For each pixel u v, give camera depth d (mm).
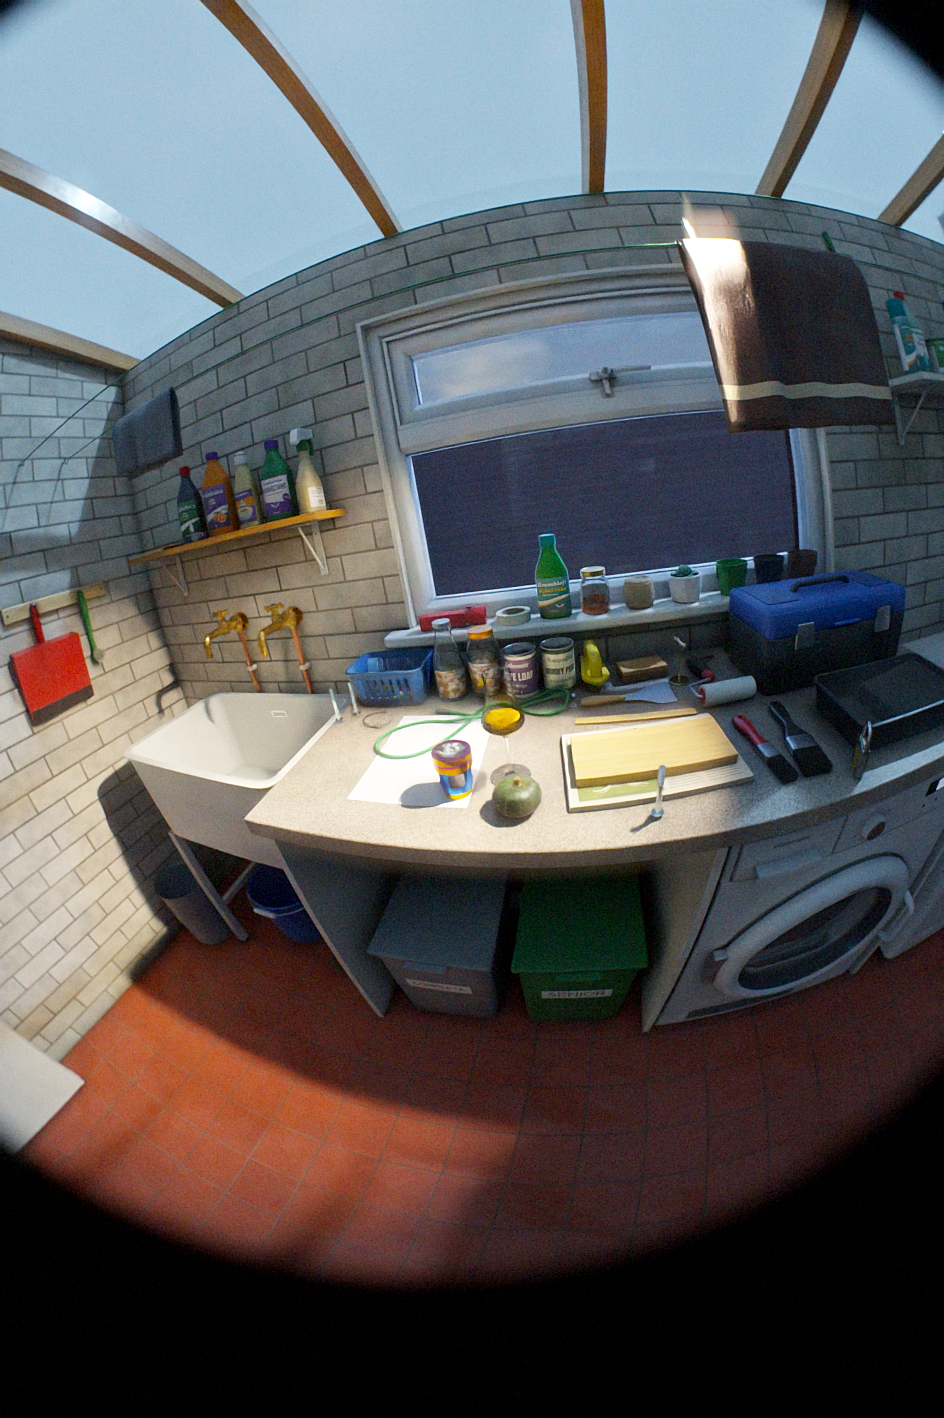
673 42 237
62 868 746
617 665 895
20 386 810
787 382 503
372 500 1070
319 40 296
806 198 559
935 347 435
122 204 552
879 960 347
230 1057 568
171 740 1069
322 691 1243
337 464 1074
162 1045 541
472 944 710
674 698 733
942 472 587
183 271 828
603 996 606
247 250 895
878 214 447
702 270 487
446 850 494
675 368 843
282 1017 751
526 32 299
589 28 244
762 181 564
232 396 1115
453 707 918
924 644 593
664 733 595
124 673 1197
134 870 998
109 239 597
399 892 902
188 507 1108
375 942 743
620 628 974
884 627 519
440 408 1018
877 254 493
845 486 728
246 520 1066
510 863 473
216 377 1117
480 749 730
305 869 688
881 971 309
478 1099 474
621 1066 481
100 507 1163
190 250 816
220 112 412
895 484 667
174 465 1226
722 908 450
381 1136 368
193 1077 459
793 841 396
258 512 1067
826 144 321
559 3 211
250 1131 324
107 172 436
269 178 652
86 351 1009
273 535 1171
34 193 339
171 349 1143
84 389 1065
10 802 667
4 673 759
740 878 429
